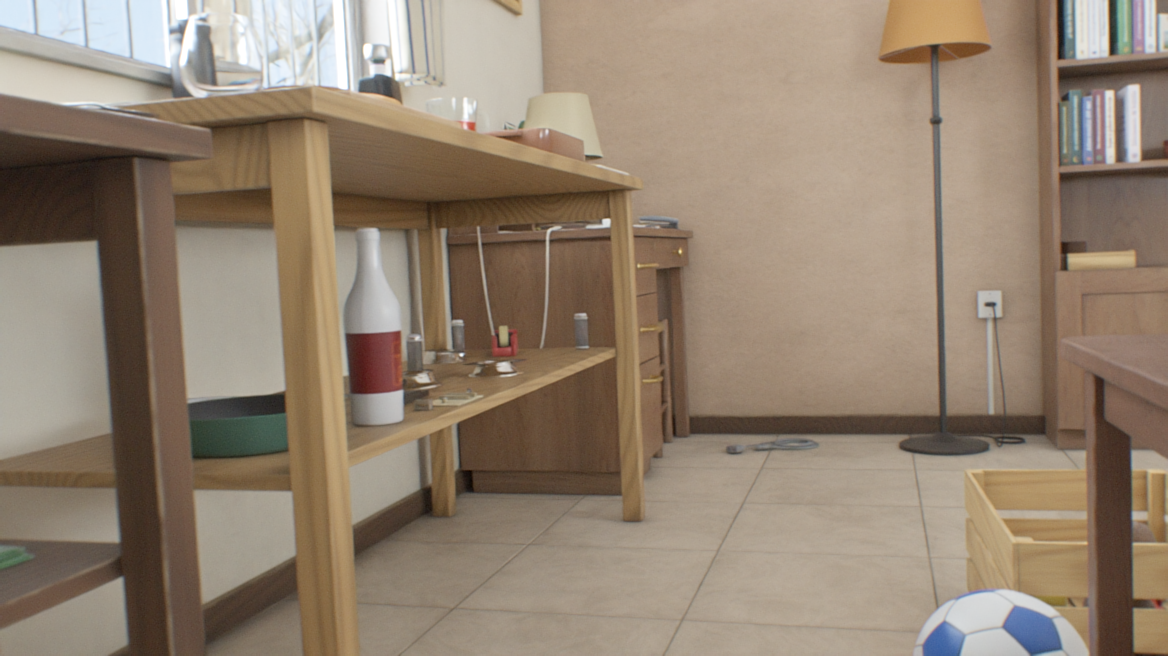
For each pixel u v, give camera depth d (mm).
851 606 1934
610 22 3830
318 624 1166
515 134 1945
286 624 1979
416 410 1634
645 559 2295
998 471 1932
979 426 3578
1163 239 3361
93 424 1639
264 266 2107
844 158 3640
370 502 2514
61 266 1584
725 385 3815
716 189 3770
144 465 914
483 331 2981
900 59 3464
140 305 902
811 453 3395
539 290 2926
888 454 3321
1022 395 3540
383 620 1976
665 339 3669
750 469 3190
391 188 2191
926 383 3622
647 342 3080
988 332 3547
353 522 2432
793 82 3668
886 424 3662
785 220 3712
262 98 1106
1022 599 1306
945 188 3557
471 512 2804
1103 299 3174
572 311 2904
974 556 1853
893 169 3598
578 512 2749
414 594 2125
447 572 2267
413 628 1925
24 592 834
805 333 3722
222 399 1487
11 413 1485
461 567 2299
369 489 2511
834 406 3714
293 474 1160
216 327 1949
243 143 1162
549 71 3907
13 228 950
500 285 2956
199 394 1895
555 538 2503
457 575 2241
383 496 2580
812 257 3695
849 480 2977
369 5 2681
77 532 1600
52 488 1555
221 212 1857
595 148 2927
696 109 3767
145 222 902
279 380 2149
